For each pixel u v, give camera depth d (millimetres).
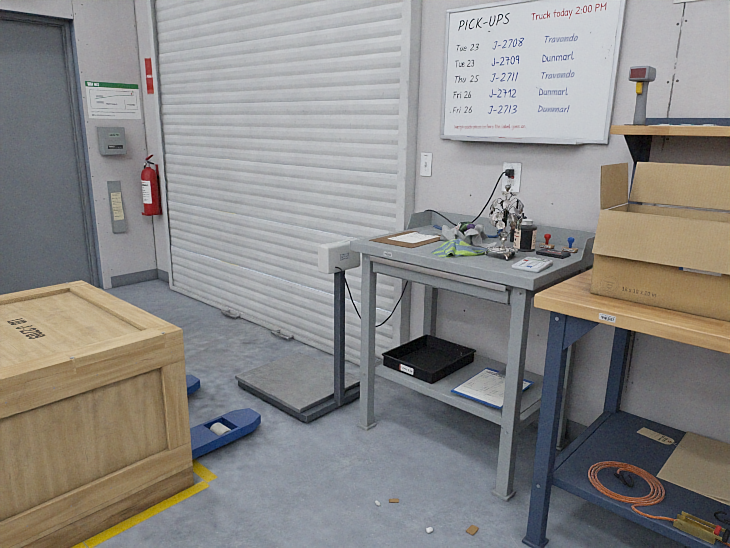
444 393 2335
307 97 3259
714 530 1561
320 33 3096
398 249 2262
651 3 2009
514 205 2523
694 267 1465
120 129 4482
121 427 1939
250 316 4006
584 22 2162
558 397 1749
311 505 2089
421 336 2799
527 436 2575
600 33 2130
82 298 2416
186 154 4274
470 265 2018
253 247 3860
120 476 1951
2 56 4023
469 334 2824
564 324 1673
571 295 1674
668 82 2017
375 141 2957
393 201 2937
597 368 2397
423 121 2778
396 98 2825
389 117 2863
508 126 2456
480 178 2617
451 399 2300
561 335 1686
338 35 3006
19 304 2326
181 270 4601
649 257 1537
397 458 2391
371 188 3027
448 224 2759
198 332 3794
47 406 1741
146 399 1990
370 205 3050
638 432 2130
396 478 2255
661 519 1654
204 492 2154
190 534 1933
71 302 2361
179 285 4674
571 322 1662
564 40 2225
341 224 3237
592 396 2436
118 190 4658
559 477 1851
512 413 2045
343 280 2610
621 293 1632
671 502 1734
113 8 4365
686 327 1417
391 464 2348
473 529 1971
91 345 1863
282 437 2539
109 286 4761
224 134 3880
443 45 2622
